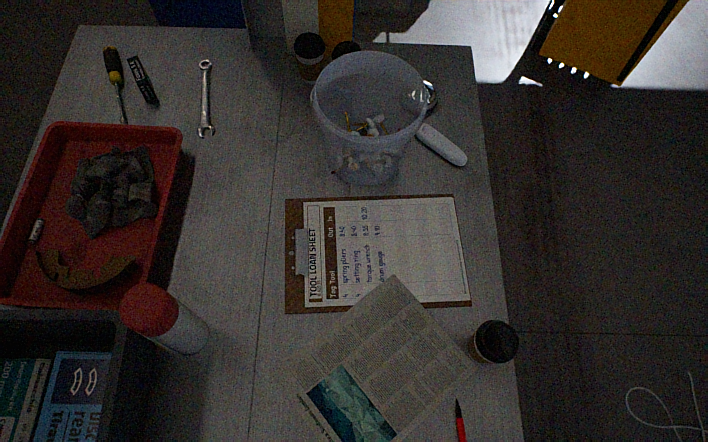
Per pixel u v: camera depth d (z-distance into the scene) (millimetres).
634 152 2127
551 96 2264
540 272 1864
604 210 1992
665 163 2104
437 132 950
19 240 832
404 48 1080
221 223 876
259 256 849
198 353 772
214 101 1003
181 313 638
